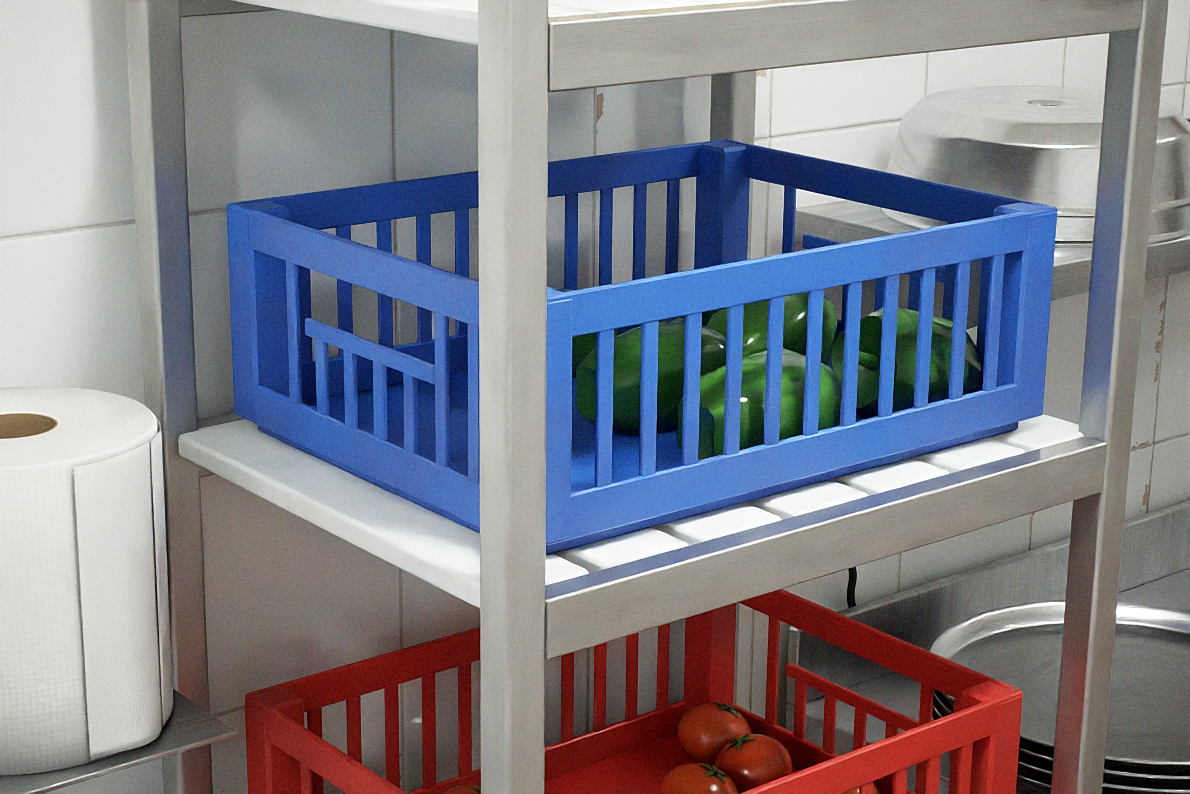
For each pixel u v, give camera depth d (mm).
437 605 1863
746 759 1822
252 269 1546
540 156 1213
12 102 1519
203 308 1652
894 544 1480
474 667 1905
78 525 1383
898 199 1695
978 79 2144
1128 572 2436
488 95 1202
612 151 1871
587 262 1881
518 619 1281
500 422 1247
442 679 1885
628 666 1911
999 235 1545
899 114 2085
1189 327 2462
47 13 1520
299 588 1767
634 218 1800
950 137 1904
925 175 1924
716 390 1467
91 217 1577
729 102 1867
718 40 1276
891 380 1509
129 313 1614
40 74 1527
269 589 1749
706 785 1769
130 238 1600
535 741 1311
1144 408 2443
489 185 1216
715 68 1280
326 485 1487
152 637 1449
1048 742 1967
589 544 1382
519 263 1221
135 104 1532
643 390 1365
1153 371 2438
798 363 1492
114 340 1611
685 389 1389
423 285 1376
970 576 2260
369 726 1846
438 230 1774
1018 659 2147
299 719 1661
